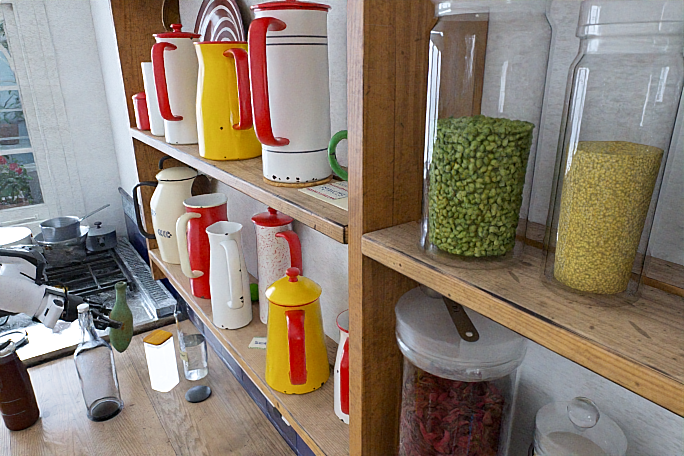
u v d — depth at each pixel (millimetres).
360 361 501
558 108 430
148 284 1845
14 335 1565
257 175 674
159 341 1279
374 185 442
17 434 1180
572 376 475
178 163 1270
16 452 1126
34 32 1966
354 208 453
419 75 437
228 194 1153
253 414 1237
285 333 699
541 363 502
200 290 1009
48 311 1252
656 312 304
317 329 716
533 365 511
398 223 474
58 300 1273
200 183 1016
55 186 2162
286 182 609
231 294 834
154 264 1308
